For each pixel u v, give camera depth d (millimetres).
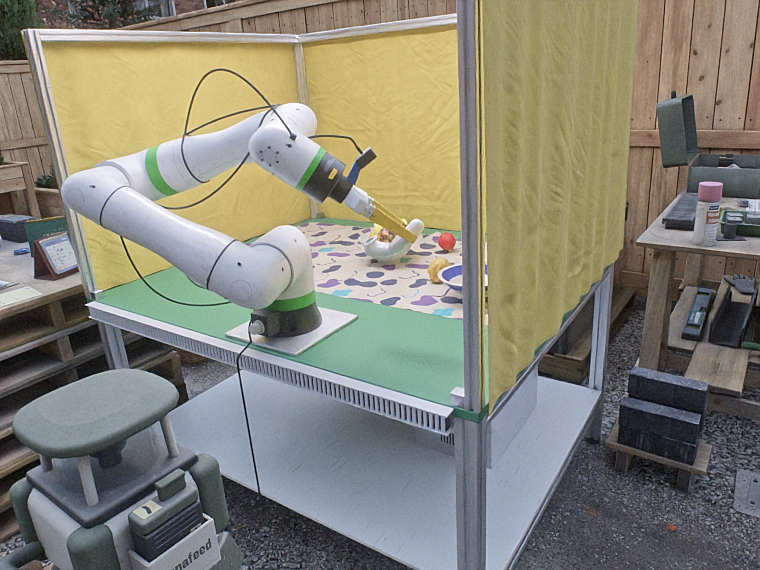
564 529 1721
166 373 2293
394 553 1387
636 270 3291
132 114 1819
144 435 649
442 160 2178
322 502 1575
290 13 4238
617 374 2566
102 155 1752
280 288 1211
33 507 573
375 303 1564
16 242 2525
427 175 2243
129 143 1828
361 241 1894
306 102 2442
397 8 3701
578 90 1252
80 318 1928
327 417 1980
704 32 2741
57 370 1885
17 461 1810
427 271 1682
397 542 1420
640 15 2884
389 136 2276
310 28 4170
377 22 3820
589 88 1297
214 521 622
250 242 2272
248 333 1343
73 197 1177
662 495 1829
